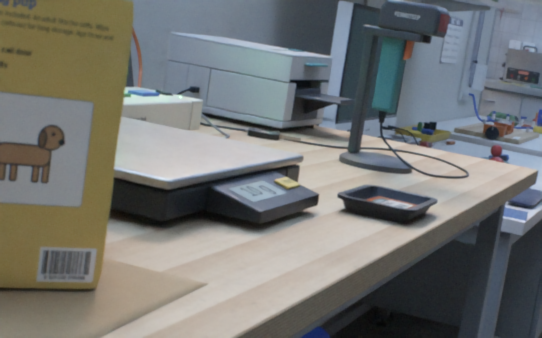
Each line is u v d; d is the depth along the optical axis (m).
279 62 1.660
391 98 1.445
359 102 1.461
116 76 0.633
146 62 1.881
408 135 3.415
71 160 0.630
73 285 0.648
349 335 3.530
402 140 3.113
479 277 1.749
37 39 0.605
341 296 0.807
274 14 2.385
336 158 1.485
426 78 3.828
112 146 0.642
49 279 0.639
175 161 0.939
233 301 0.688
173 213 0.865
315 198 1.037
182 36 1.708
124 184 0.860
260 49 1.668
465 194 1.346
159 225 0.874
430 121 3.655
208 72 1.700
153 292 0.677
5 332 0.557
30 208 0.623
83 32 0.618
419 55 3.669
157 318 0.626
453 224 1.169
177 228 0.874
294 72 1.673
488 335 2.249
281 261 0.820
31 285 0.634
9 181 0.614
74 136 0.628
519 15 6.388
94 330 0.584
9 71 0.601
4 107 0.604
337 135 1.782
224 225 0.917
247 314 0.665
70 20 0.613
